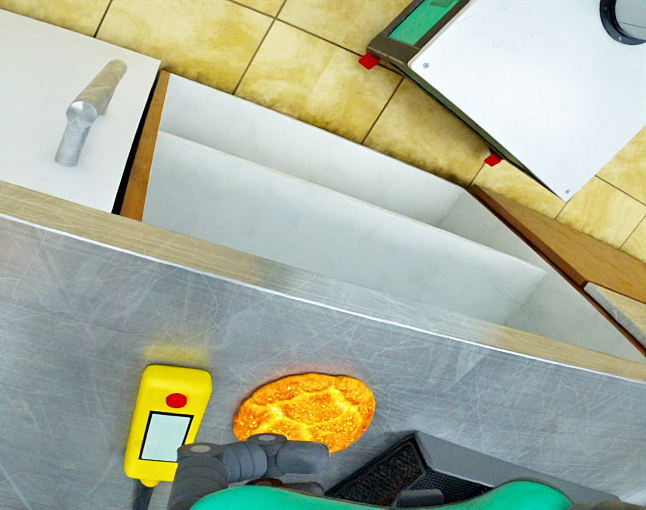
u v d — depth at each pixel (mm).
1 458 338
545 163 1003
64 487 367
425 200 1211
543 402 422
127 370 313
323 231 779
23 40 662
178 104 980
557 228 1223
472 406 402
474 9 809
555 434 458
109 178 401
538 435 451
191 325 304
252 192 722
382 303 351
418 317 356
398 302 364
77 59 686
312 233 777
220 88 1093
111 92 423
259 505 164
